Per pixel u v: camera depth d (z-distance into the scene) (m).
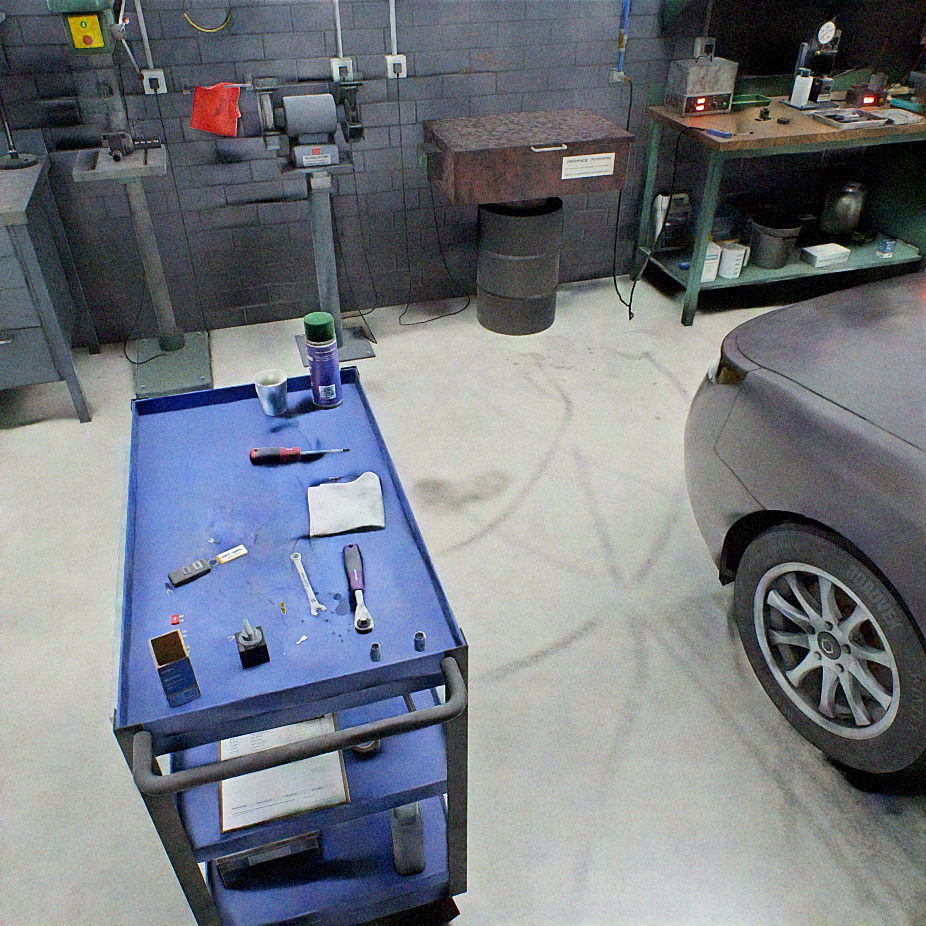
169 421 1.760
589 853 1.848
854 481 1.686
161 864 1.831
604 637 2.370
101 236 3.575
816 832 1.887
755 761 2.038
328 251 3.506
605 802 1.950
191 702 1.162
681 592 2.517
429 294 4.216
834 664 1.934
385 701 1.569
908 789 1.974
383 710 1.552
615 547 2.686
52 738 2.100
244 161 3.569
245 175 3.605
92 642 2.362
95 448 3.161
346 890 1.589
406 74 3.558
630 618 2.430
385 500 1.535
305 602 1.321
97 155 3.100
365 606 1.313
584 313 4.114
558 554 2.660
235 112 3.388
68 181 3.410
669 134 4.091
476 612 2.452
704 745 2.076
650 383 3.548
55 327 3.047
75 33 2.671
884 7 4.035
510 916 1.737
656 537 2.726
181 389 3.443
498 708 2.170
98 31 2.687
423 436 3.220
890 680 1.865
